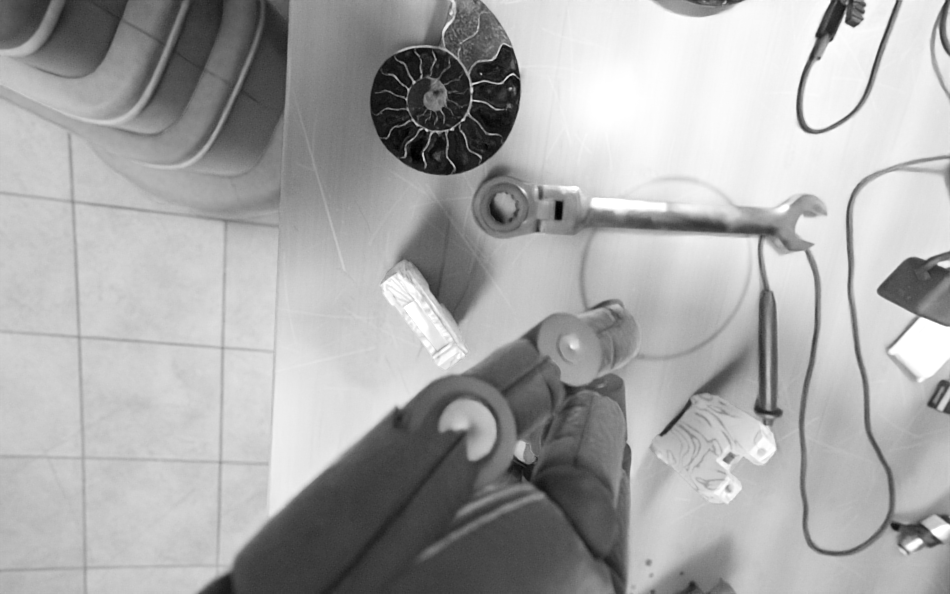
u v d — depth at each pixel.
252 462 1.273
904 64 0.337
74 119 0.653
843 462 0.409
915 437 0.414
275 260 1.167
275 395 0.326
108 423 1.197
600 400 0.120
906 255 0.372
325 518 0.071
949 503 0.435
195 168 0.767
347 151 0.298
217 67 0.663
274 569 0.066
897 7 0.324
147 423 1.210
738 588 0.424
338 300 0.318
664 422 0.375
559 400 0.105
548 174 0.319
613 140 0.320
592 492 0.087
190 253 1.136
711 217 0.332
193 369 1.197
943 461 0.424
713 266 0.351
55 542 1.245
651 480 0.385
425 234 0.316
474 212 0.304
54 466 1.202
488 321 0.336
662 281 0.348
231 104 0.702
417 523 0.073
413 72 0.279
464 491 0.082
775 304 0.352
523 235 0.326
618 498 0.120
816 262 0.359
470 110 0.288
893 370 0.395
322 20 0.280
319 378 0.328
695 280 0.351
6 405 1.154
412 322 0.257
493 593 0.069
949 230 0.372
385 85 0.278
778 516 0.412
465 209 0.316
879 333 0.385
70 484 1.217
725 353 0.369
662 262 0.344
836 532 0.425
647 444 0.377
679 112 0.322
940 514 0.437
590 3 0.299
